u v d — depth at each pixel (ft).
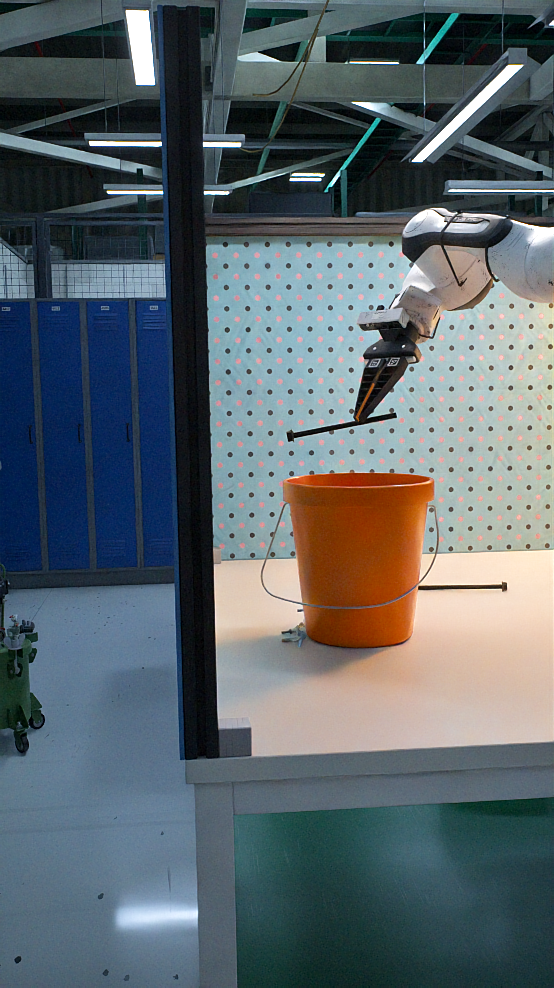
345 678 4.644
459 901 6.184
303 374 7.779
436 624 5.667
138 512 20.014
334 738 3.852
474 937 5.778
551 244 4.417
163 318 19.601
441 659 4.939
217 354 7.699
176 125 3.383
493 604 6.158
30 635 11.455
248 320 7.690
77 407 19.640
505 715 4.086
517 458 8.021
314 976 5.421
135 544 20.084
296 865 6.687
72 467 19.767
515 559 7.731
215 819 3.723
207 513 3.550
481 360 7.899
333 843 7.000
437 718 4.064
